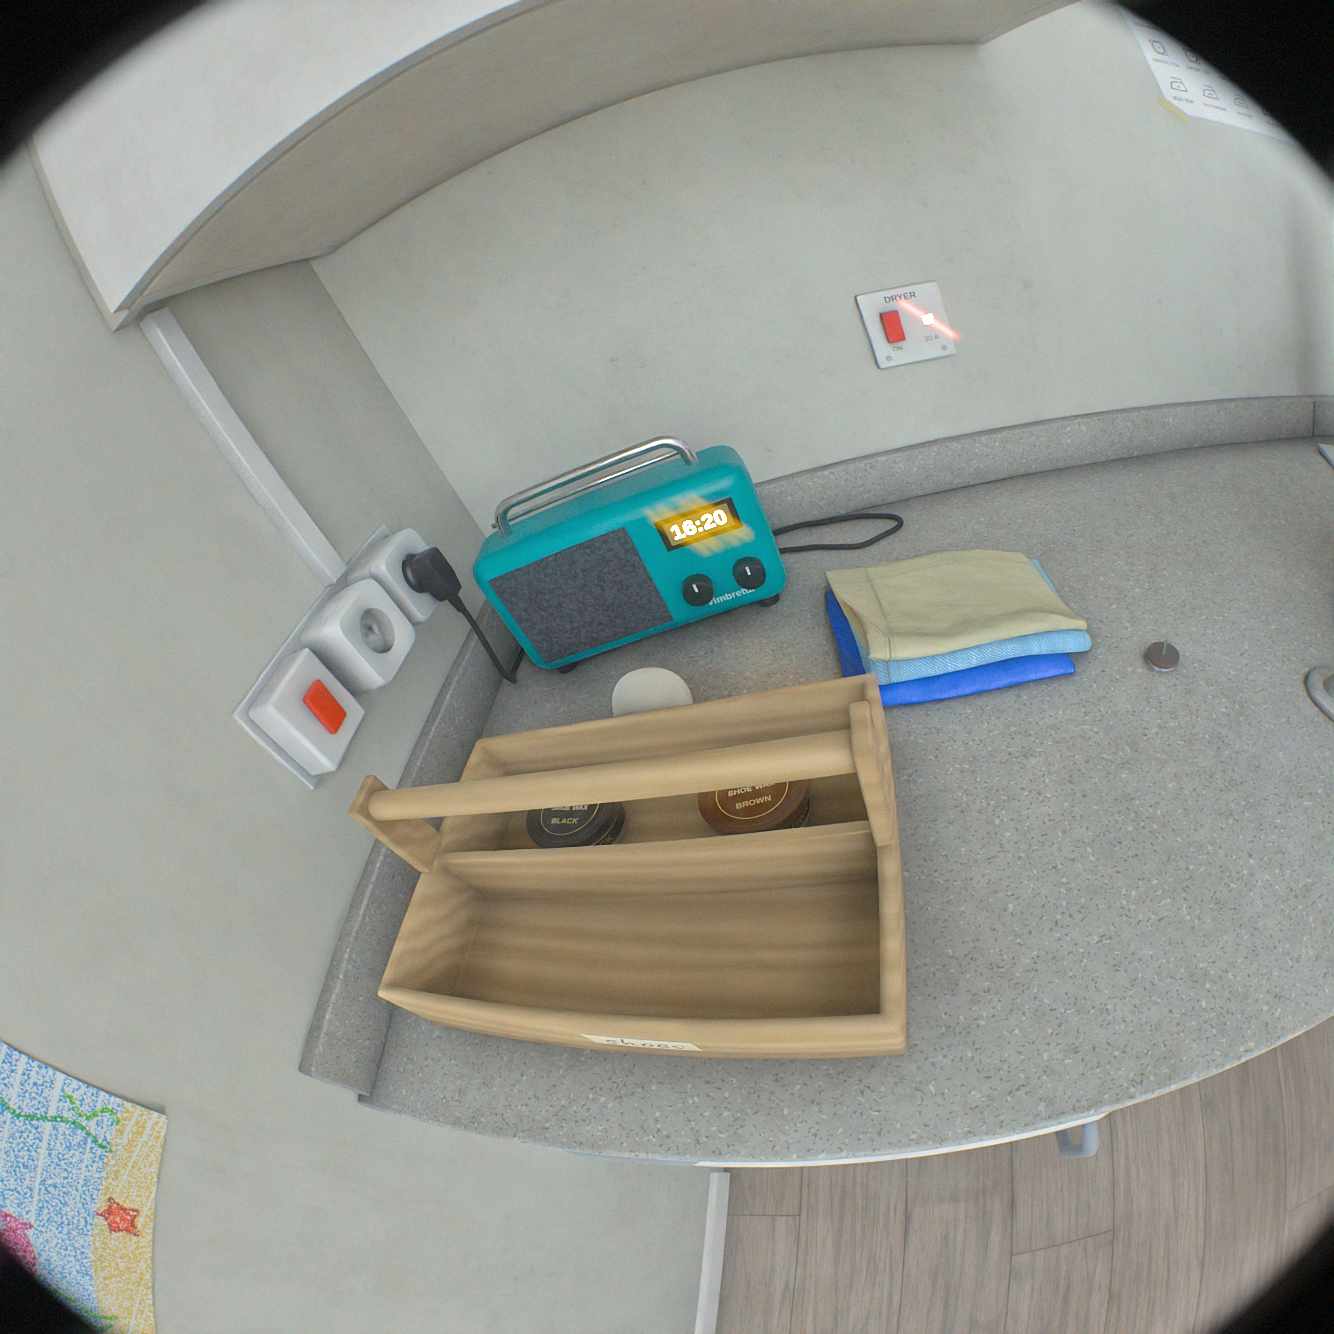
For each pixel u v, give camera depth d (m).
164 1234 0.153
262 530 0.409
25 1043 0.147
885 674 0.432
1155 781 0.300
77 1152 0.138
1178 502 0.452
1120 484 0.507
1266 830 0.235
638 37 0.201
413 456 0.618
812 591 0.572
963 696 0.415
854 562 0.581
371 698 0.500
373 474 0.549
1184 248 0.331
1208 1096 0.589
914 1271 0.620
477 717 0.610
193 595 0.341
